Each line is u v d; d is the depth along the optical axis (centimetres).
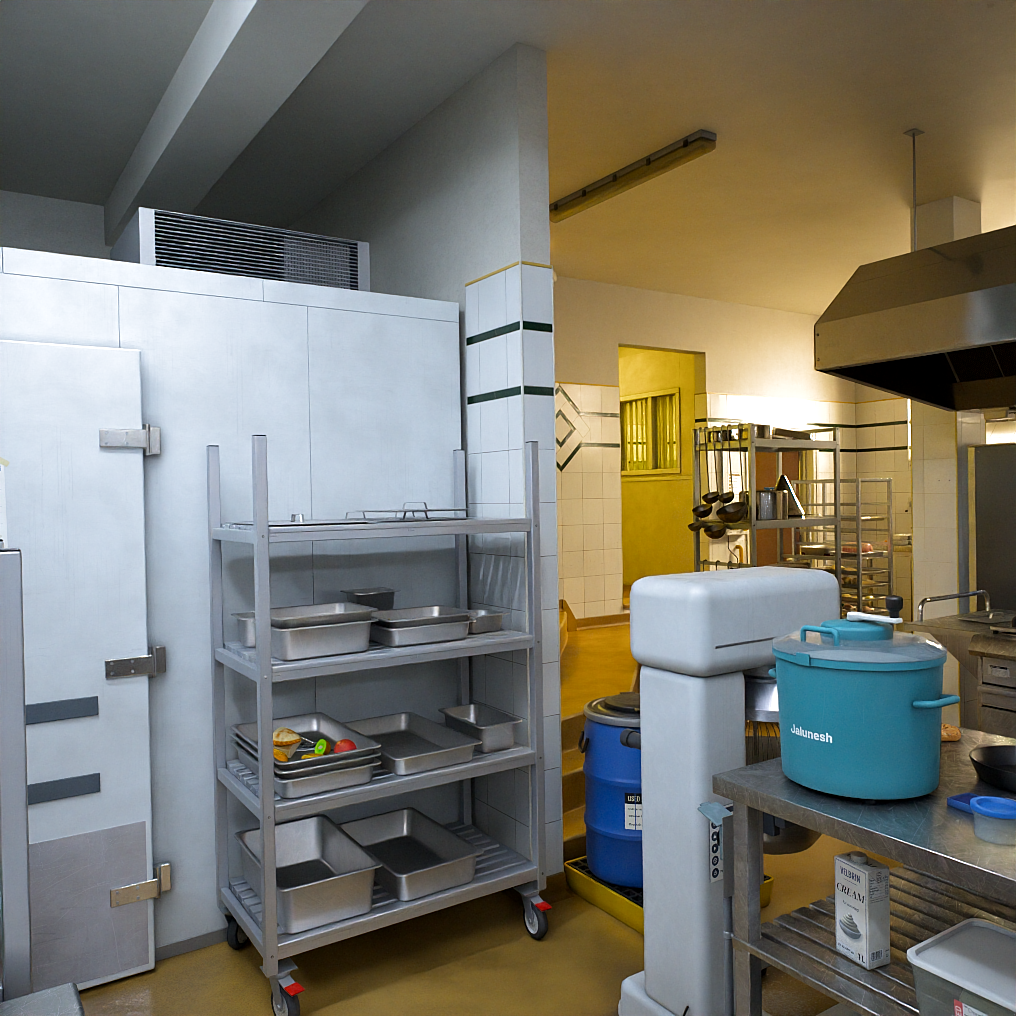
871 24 310.9
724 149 421.5
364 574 328.0
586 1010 255.5
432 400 343.8
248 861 284.9
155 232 304.2
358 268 344.8
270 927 247.7
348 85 349.5
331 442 320.8
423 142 380.5
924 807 167.7
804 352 813.1
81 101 359.2
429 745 307.2
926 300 359.3
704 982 220.1
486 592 343.1
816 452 820.0
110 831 272.3
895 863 352.3
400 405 336.1
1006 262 343.9
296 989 246.2
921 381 451.3
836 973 175.2
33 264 267.9
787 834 234.5
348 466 324.5
